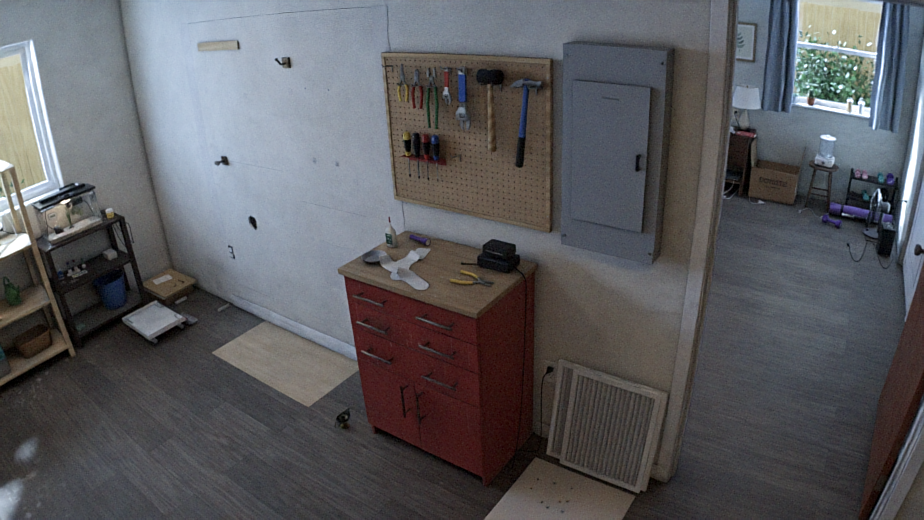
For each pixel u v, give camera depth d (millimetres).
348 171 2931
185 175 3900
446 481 2635
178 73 3503
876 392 2904
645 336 2326
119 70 3802
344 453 2815
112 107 3832
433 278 2400
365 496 2564
